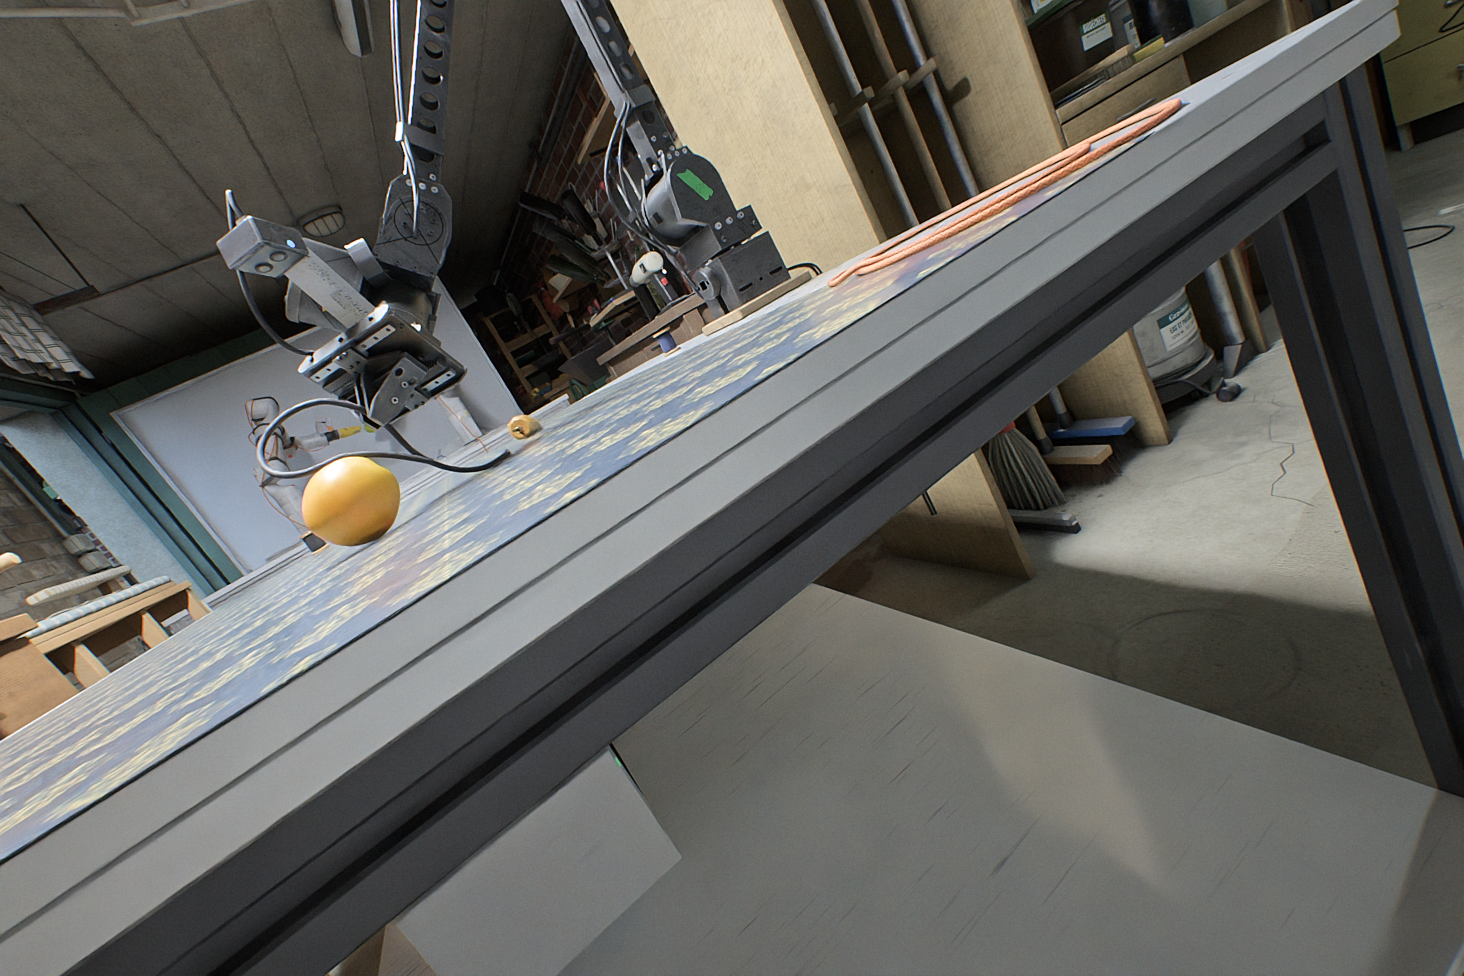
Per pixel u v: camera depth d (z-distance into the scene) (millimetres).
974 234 256
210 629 548
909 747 743
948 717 754
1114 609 1101
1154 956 463
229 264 491
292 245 505
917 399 228
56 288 2603
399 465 3791
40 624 1208
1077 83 1507
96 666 1274
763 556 212
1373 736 740
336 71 2214
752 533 203
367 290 587
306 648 171
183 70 1890
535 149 3617
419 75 620
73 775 177
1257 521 1122
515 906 690
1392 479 389
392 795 162
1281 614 933
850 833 678
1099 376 1520
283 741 143
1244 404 1474
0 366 2924
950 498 1349
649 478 177
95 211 2270
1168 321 1524
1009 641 1160
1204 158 275
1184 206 286
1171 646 975
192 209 2544
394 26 596
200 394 3380
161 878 137
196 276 3060
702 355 475
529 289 5372
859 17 1514
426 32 626
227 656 260
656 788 914
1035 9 1864
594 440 293
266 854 152
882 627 987
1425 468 376
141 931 144
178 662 376
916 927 558
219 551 3484
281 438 2633
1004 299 231
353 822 159
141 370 3814
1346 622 876
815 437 199
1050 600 1203
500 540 167
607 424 340
